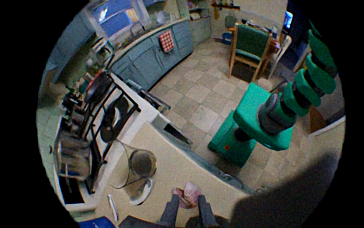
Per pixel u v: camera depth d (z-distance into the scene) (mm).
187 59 1768
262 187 652
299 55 1248
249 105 393
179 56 1539
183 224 113
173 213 66
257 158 859
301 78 110
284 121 240
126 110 296
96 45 390
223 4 898
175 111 1287
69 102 304
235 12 1027
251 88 428
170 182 162
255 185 729
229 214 111
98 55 542
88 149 204
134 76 1066
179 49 1401
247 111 384
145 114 273
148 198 149
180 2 874
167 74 1654
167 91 1465
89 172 170
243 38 668
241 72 1398
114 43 801
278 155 791
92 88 397
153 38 900
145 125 225
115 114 285
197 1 1084
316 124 666
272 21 652
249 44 691
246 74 1365
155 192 155
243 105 399
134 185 165
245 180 790
